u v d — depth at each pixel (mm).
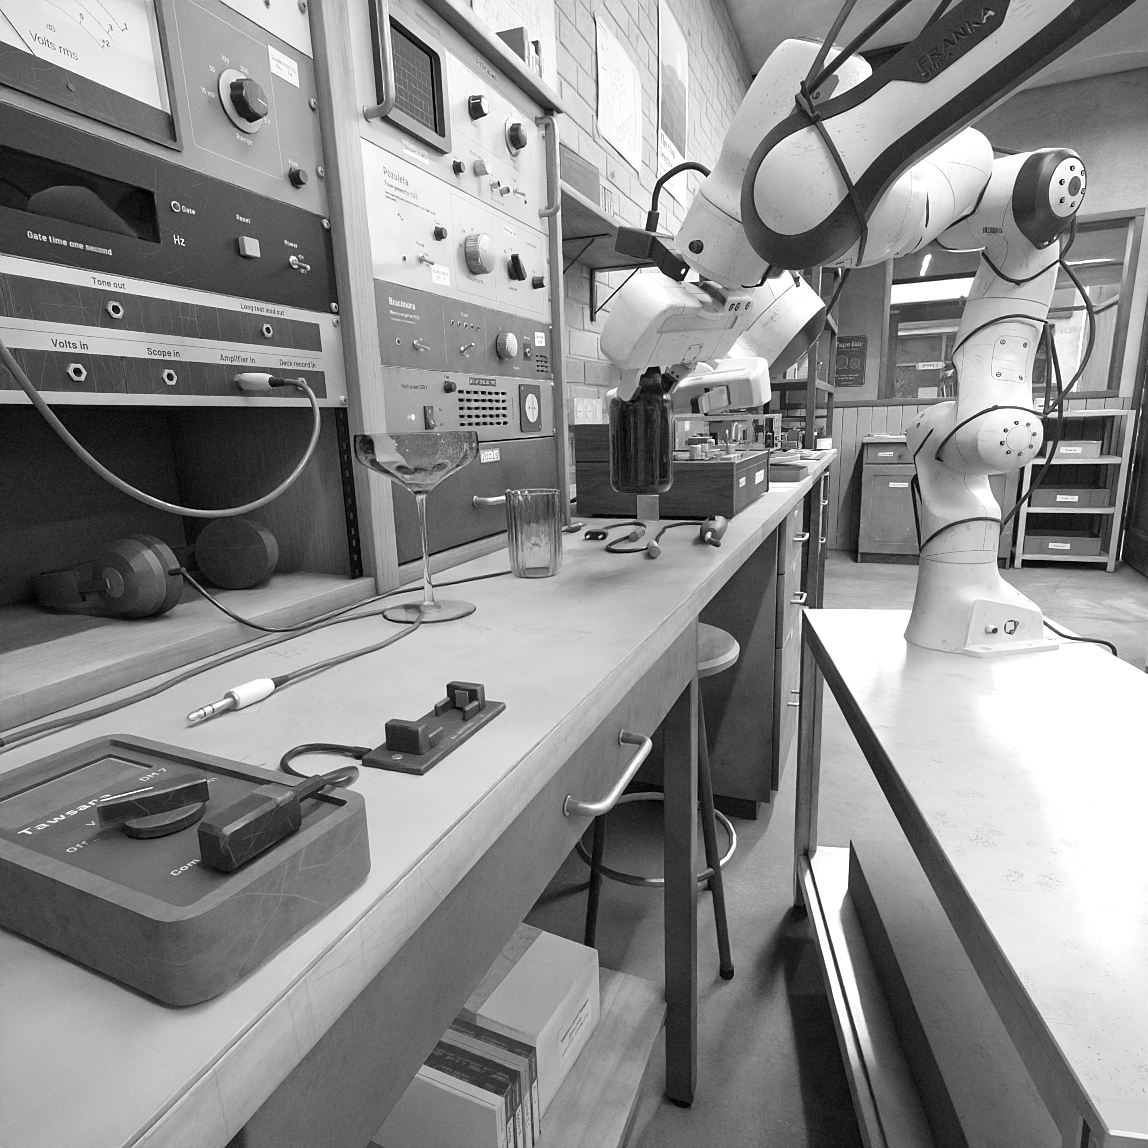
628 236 724
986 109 469
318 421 596
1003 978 533
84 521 776
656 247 716
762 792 1874
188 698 513
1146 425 4621
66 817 301
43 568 742
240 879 250
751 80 4246
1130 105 4452
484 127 979
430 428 893
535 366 1158
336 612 719
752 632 1795
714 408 823
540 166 1138
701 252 656
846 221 512
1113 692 994
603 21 2129
